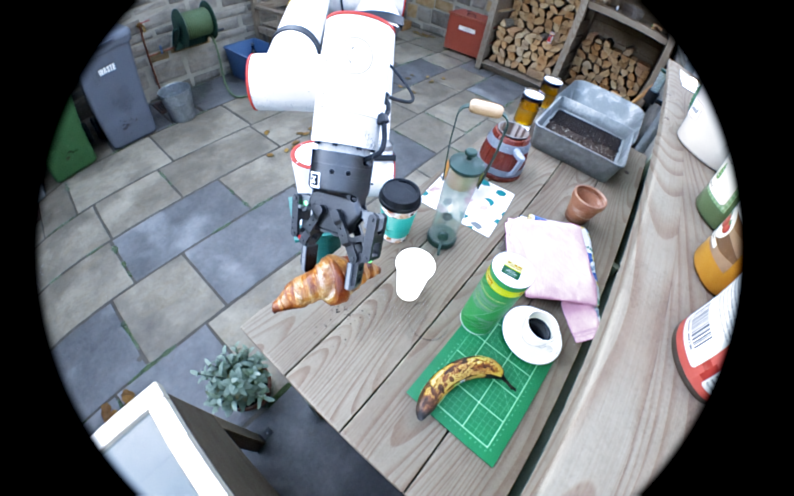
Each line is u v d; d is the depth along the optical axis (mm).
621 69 2940
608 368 184
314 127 338
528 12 3220
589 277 653
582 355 628
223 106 2611
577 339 585
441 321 589
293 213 410
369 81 315
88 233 1641
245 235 1744
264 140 2326
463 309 580
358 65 306
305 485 1053
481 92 3213
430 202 792
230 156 2176
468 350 554
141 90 2011
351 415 474
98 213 1745
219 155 2173
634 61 2804
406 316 589
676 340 192
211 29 2379
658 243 261
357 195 353
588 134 1045
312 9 494
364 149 348
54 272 1448
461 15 3559
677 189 323
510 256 472
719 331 154
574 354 568
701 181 346
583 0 2504
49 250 1529
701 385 164
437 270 662
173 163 2081
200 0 2388
